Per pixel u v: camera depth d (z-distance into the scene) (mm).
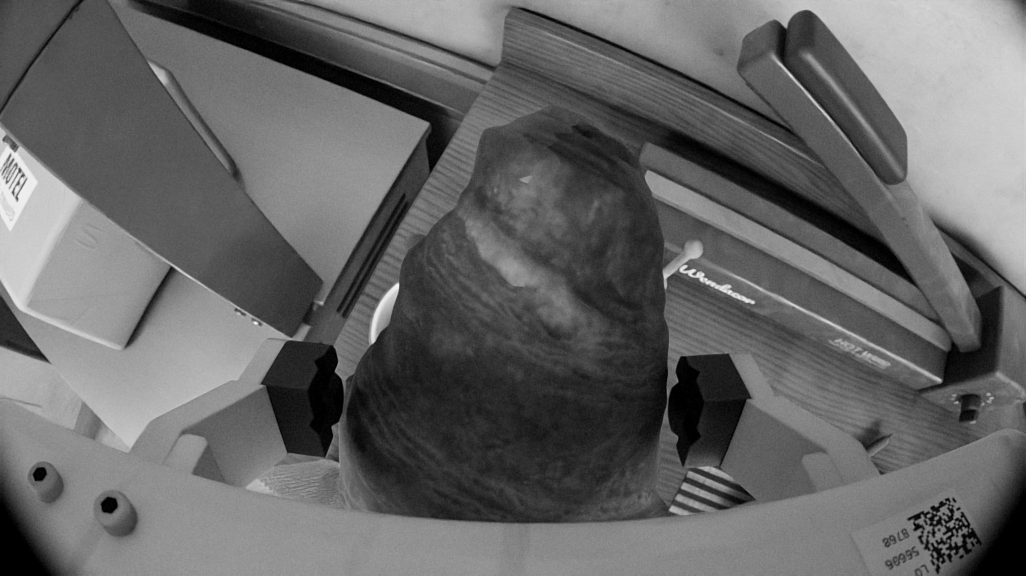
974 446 52
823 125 238
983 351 307
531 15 443
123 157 196
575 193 87
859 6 288
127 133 193
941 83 290
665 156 410
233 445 79
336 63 651
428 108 660
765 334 411
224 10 643
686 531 51
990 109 272
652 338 91
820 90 216
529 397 81
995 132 283
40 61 125
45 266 305
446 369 85
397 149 566
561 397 81
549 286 85
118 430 423
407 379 92
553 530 52
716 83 435
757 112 438
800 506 52
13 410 52
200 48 611
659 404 93
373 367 102
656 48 434
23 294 289
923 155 359
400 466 86
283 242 395
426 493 83
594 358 84
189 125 236
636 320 88
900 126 235
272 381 86
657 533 51
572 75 471
